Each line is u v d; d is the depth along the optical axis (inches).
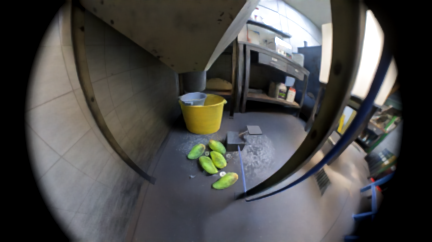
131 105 11.75
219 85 39.76
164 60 9.49
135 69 10.34
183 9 2.43
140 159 13.34
